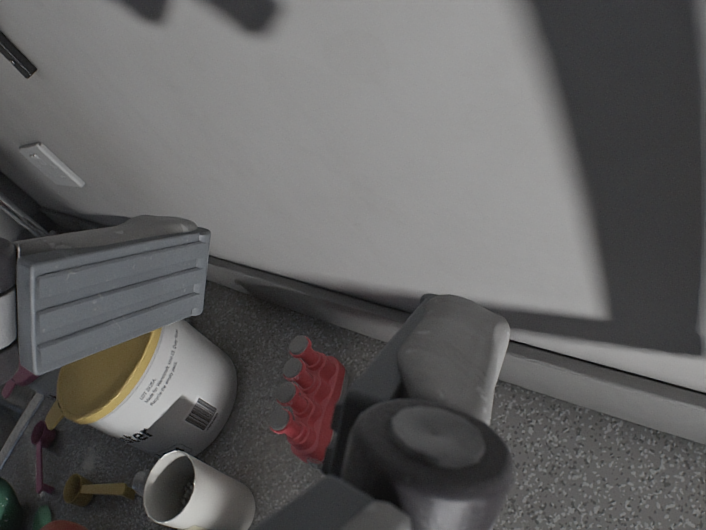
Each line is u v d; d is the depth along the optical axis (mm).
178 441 477
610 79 134
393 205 270
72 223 994
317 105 227
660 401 262
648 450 296
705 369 228
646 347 245
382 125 215
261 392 507
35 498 605
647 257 189
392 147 225
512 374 357
